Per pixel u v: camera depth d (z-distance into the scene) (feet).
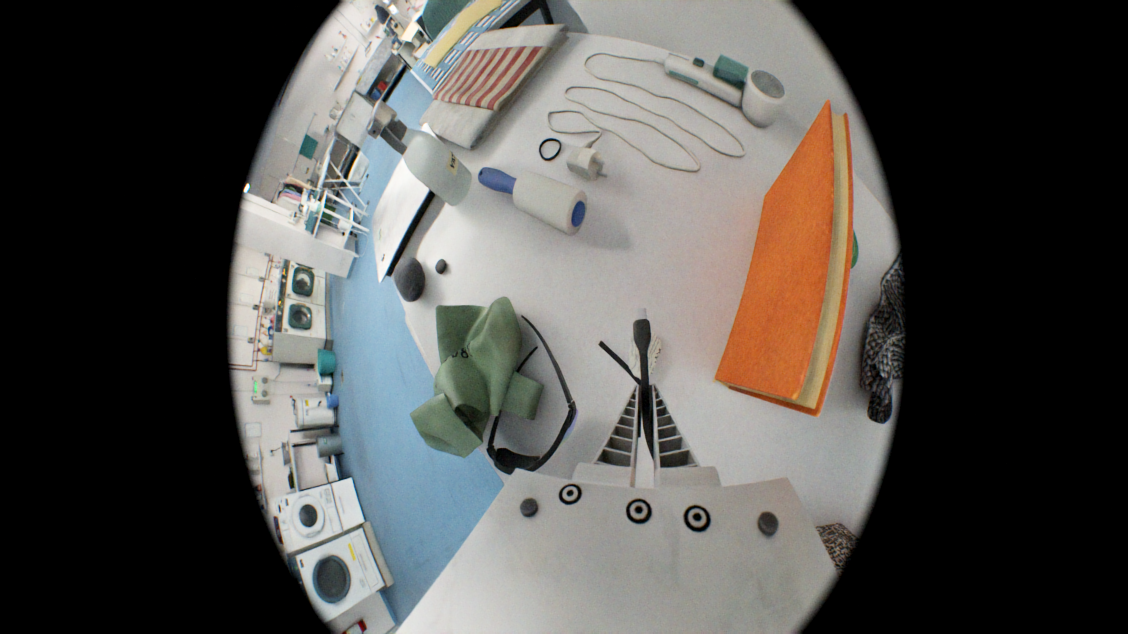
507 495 0.218
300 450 5.906
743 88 0.642
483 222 1.172
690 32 1.108
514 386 0.900
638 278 0.851
